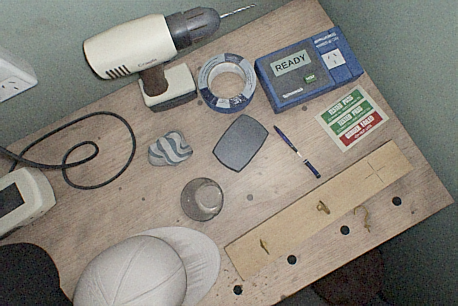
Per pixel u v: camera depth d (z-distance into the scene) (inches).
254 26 22.42
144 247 16.78
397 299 42.08
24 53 14.50
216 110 20.90
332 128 20.56
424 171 19.76
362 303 34.72
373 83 21.13
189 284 18.00
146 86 18.48
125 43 13.38
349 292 35.06
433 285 29.76
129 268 15.23
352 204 18.85
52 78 17.27
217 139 20.86
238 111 21.18
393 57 19.29
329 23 22.17
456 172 19.11
